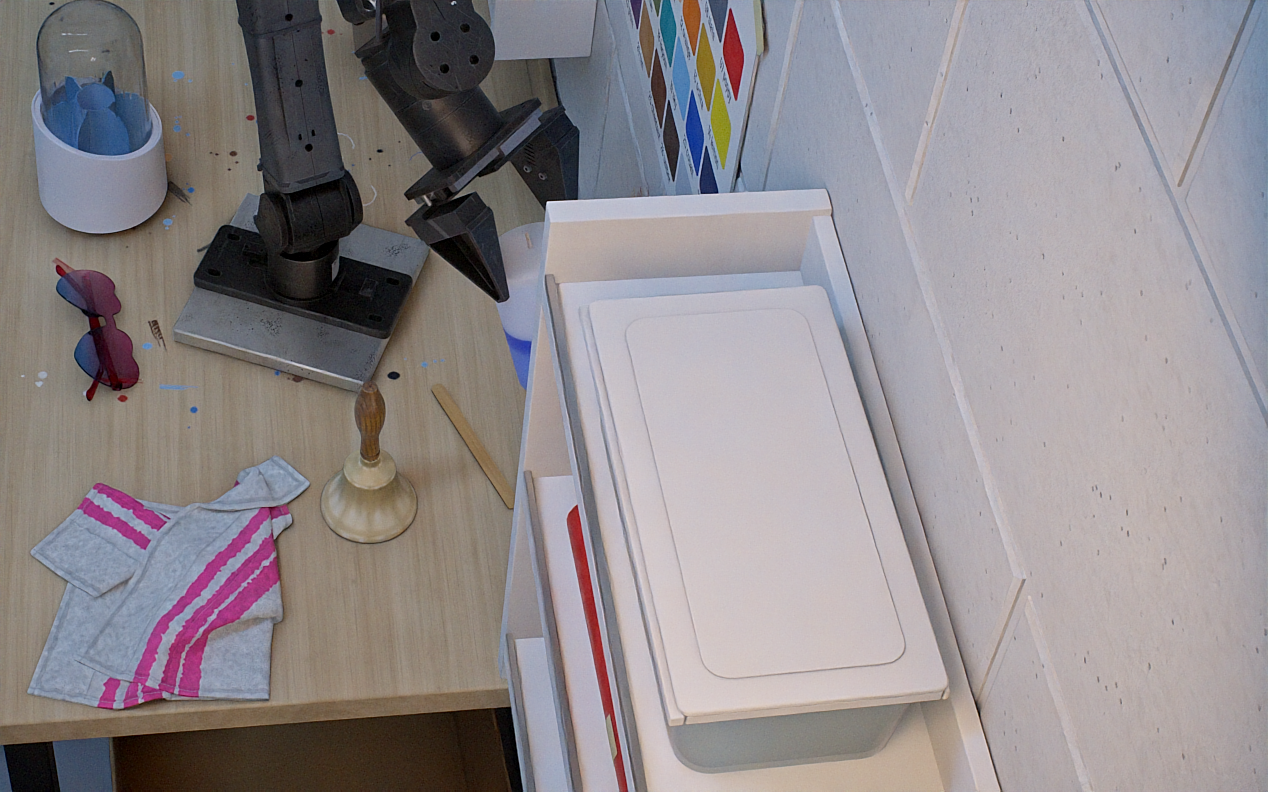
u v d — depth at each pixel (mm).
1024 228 998
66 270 2146
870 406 1207
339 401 2065
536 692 1552
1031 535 1010
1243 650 804
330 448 2030
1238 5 784
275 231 2019
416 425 2053
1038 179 978
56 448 2010
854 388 1171
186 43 2361
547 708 1544
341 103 2318
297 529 1970
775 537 1105
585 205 1283
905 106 1157
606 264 1305
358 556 1956
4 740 1845
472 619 1921
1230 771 820
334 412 2056
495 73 2361
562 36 2038
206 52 2354
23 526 1954
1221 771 828
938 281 1120
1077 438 949
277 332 2091
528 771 1503
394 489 1958
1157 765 885
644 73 1804
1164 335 857
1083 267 933
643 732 1121
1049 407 979
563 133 1708
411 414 2061
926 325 1141
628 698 1124
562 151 1706
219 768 2822
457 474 2020
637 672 1143
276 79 1942
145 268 2155
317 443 2032
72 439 2018
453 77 1595
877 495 1127
